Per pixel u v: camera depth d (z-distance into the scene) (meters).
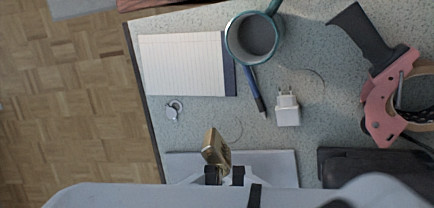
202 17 0.576
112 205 0.170
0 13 1.745
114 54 1.579
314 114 0.560
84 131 1.806
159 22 0.608
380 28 0.486
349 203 0.075
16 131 1.999
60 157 1.938
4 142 2.067
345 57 0.515
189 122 0.654
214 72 0.595
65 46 1.667
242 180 0.225
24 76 1.832
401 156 0.498
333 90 0.537
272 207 0.169
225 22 0.564
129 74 1.585
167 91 0.643
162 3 0.616
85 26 1.586
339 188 0.472
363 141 0.546
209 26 0.577
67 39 1.649
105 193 0.181
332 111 0.548
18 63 1.817
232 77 0.586
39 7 1.646
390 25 0.481
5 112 1.978
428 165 0.473
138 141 1.696
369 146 0.545
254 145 0.619
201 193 0.182
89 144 1.823
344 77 0.525
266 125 0.597
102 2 1.506
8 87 1.903
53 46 1.694
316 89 0.546
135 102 1.625
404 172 0.455
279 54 0.549
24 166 2.076
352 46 0.507
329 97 0.543
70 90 1.748
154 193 0.182
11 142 2.046
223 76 0.591
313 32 0.520
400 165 0.474
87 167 1.886
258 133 0.608
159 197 0.178
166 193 0.182
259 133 0.607
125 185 0.191
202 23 0.580
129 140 1.714
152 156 1.694
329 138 0.564
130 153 1.740
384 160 0.492
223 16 0.562
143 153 1.709
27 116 1.926
